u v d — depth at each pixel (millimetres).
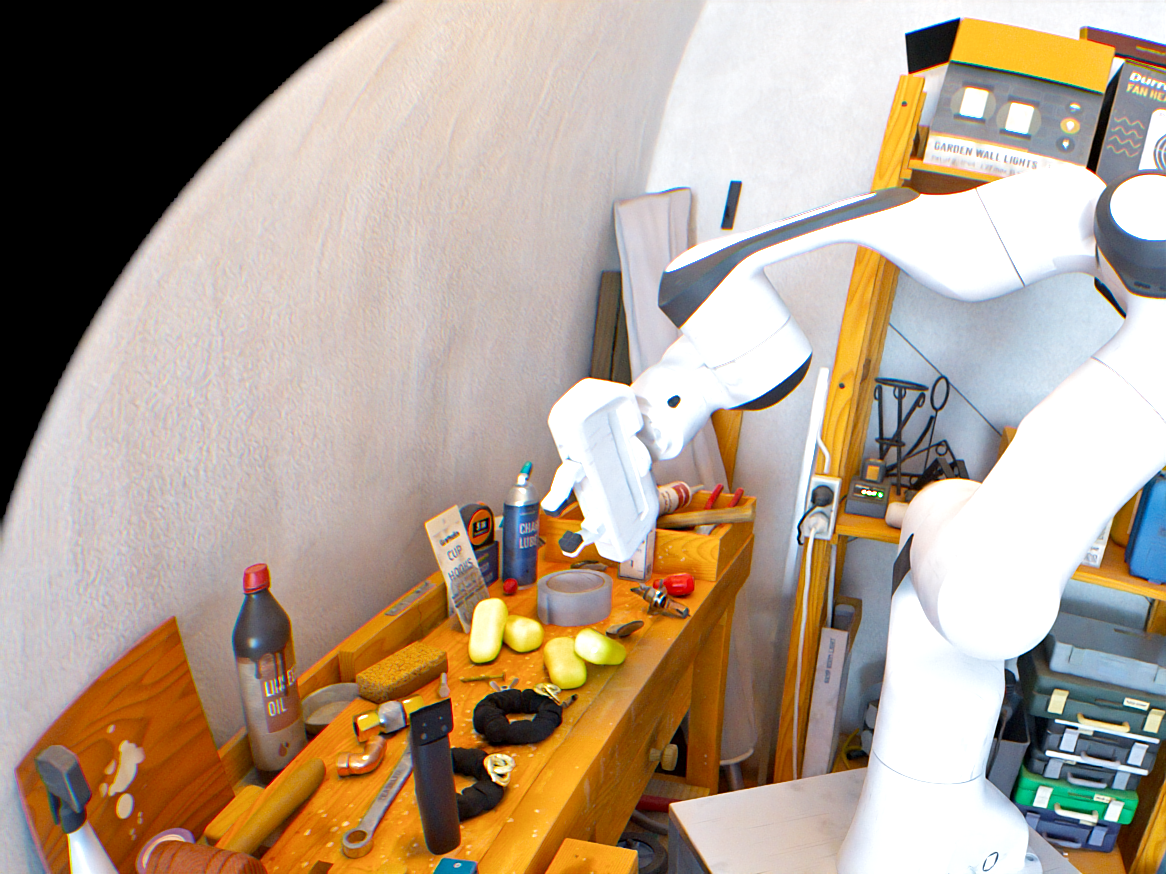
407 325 867
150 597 526
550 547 1236
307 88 306
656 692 1044
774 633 2192
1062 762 1935
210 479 573
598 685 952
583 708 904
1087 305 1726
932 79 1384
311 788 661
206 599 634
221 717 711
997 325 1757
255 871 508
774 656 2131
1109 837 2056
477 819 710
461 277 954
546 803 753
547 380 1415
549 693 844
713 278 627
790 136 1462
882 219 605
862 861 837
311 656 893
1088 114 1132
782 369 715
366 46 347
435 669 883
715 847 861
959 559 605
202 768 637
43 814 374
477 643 926
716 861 843
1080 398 616
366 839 632
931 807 790
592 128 1109
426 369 965
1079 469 624
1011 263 630
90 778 451
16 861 337
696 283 625
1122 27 1277
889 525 1592
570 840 719
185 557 571
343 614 954
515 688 910
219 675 692
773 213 1577
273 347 593
